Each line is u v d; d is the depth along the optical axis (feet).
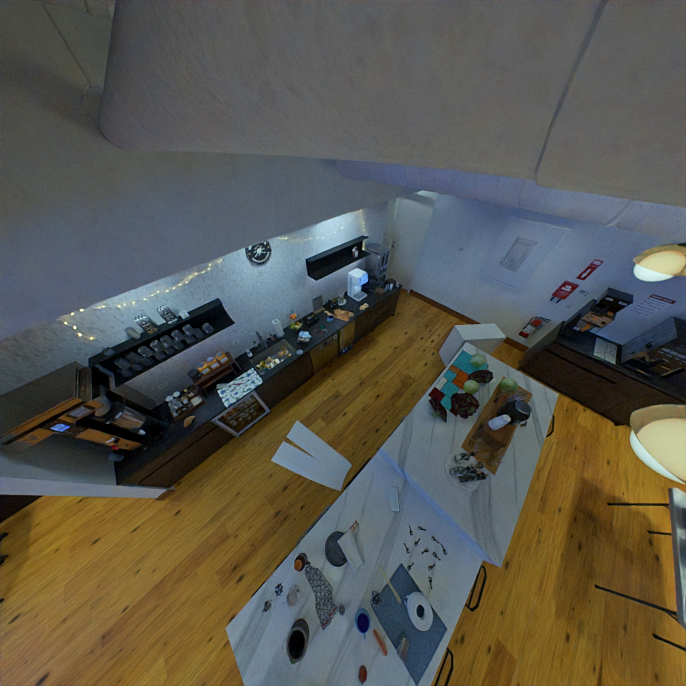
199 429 7.256
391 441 6.008
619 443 8.708
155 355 6.161
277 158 4.174
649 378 7.667
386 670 3.715
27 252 2.642
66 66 2.129
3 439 3.900
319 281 10.285
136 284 3.713
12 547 6.868
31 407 4.218
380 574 4.616
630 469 8.019
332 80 0.178
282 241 7.596
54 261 2.858
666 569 6.100
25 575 6.395
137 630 5.648
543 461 8.390
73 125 2.367
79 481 5.028
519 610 5.739
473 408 6.221
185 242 3.898
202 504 7.760
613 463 8.198
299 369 9.876
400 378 11.465
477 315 13.488
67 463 5.040
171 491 7.875
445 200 11.196
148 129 0.735
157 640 5.528
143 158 2.921
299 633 4.037
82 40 2.108
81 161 2.555
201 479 8.344
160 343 6.149
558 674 4.966
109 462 6.185
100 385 5.202
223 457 8.920
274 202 4.658
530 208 3.159
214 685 5.028
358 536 5.094
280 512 7.573
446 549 4.861
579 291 9.015
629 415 8.598
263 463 8.740
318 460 8.768
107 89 0.849
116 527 7.274
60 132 2.332
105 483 5.628
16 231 2.492
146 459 6.378
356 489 5.795
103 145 2.606
